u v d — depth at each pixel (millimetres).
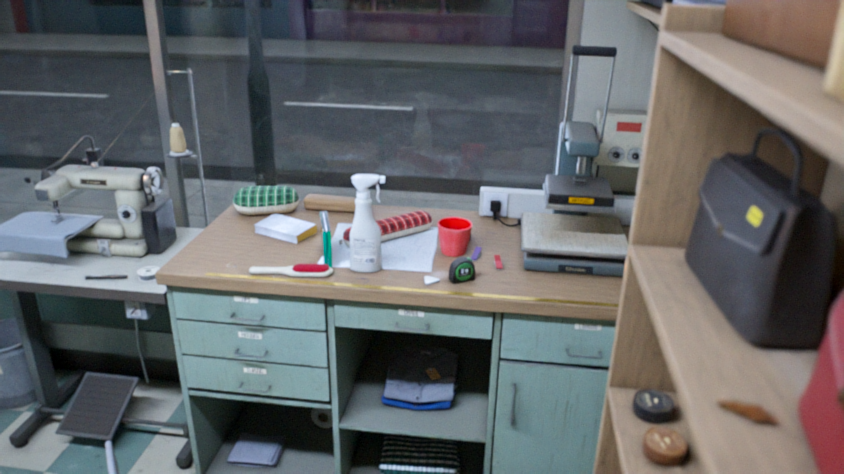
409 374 2264
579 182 2019
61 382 2900
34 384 2604
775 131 893
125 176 2262
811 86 601
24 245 2203
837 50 547
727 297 915
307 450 2394
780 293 829
